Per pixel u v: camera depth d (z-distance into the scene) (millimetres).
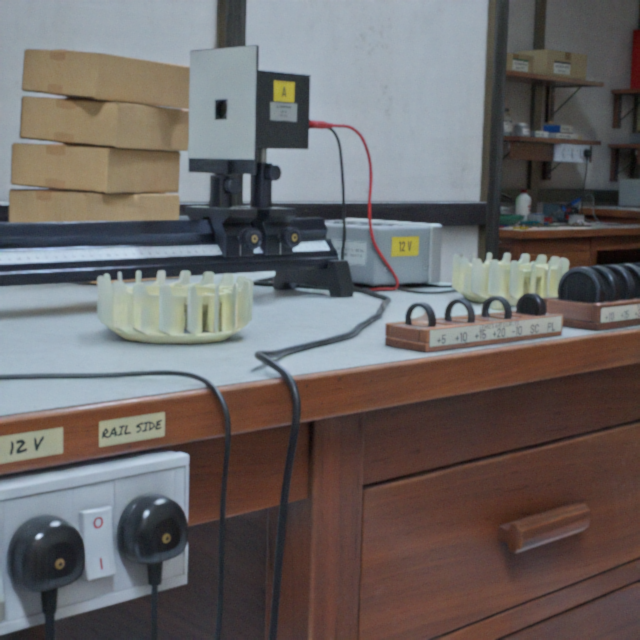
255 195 1326
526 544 1069
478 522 1059
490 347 1010
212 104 1294
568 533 1117
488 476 1061
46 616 691
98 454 735
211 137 1299
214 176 1284
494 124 3318
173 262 1224
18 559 672
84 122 1420
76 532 688
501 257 5236
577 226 5538
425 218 3160
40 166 1451
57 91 1431
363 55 2968
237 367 877
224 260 1271
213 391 791
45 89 1446
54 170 1442
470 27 3240
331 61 2894
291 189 2851
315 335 1054
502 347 1016
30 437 700
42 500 695
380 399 910
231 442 851
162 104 1466
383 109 3039
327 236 1490
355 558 948
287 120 1305
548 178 6251
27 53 1467
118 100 1414
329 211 2911
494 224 3367
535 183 6178
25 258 1112
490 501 1068
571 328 1148
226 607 1061
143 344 976
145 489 746
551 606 1156
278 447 884
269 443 877
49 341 978
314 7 2836
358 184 3007
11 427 691
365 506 952
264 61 2747
